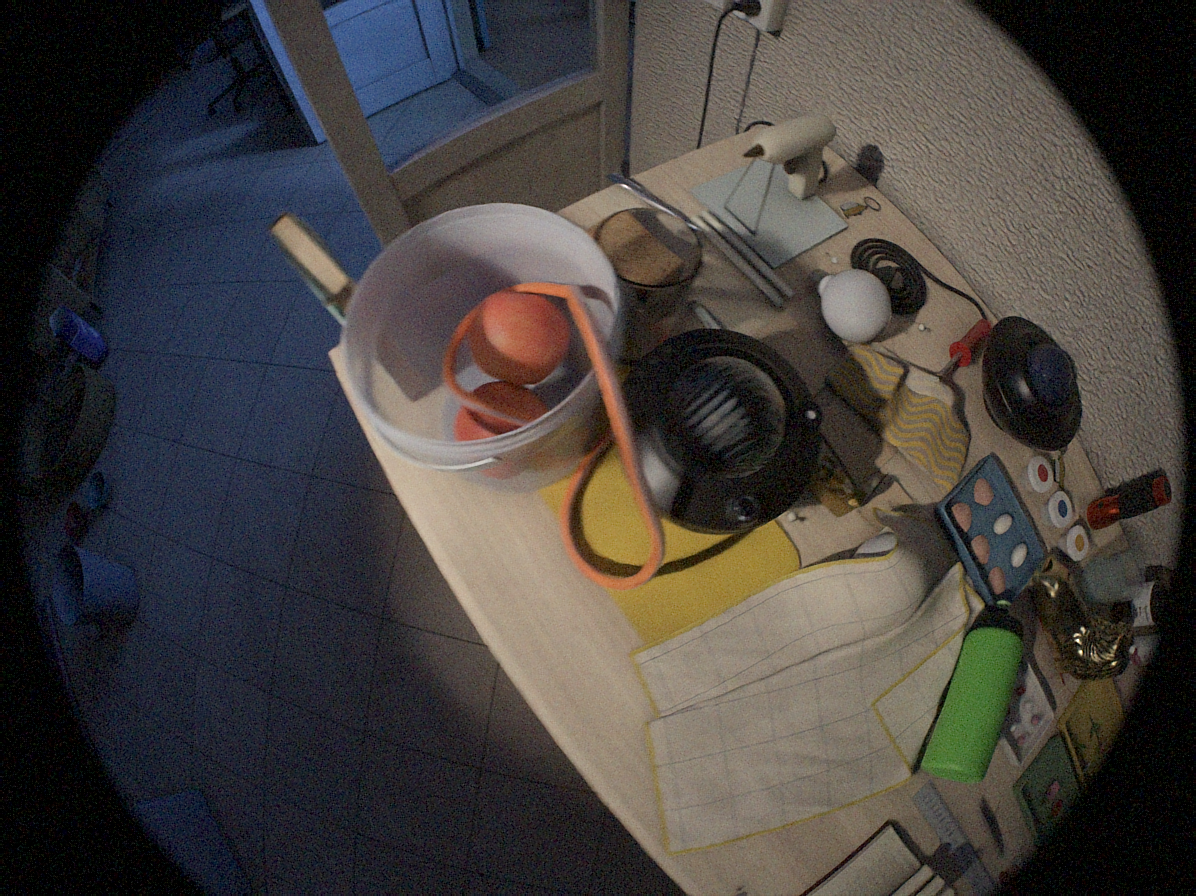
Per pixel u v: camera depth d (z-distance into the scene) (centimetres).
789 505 37.7
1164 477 32.3
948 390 47.4
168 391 136.4
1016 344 43.2
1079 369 45.5
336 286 33.1
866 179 62.5
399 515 123.9
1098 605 42.7
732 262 55.9
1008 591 44.0
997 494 47.3
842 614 41.8
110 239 166.7
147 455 129.6
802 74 57.8
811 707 41.8
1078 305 41.2
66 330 115.8
